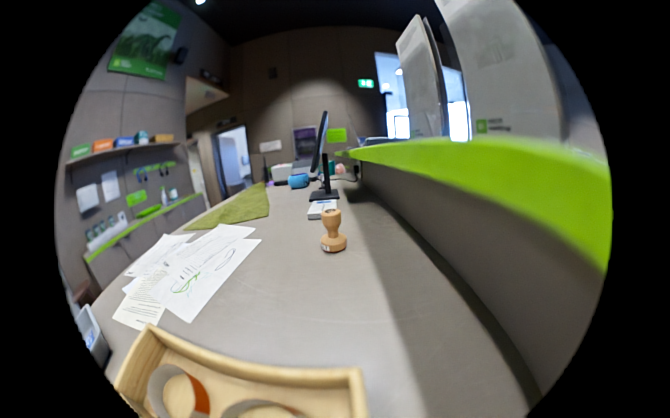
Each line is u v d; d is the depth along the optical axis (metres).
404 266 0.201
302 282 0.193
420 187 0.253
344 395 0.067
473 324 0.097
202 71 1.680
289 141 3.394
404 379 0.074
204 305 0.146
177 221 1.334
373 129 3.362
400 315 0.133
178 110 1.458
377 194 0.527
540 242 0.054
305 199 0.564
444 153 0.066
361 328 0.127
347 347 0.110
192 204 1.612
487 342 0.072
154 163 1.217
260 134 3.289
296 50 2.564
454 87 3.801
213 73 2.018
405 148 0.108
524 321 0.052
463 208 0.155
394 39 2.434
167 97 1.148
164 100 1.113
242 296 0.169
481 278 0.122
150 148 1.069
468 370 0.059
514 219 0.083
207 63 1.721
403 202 0.331
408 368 0.082
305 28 2.297
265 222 0.395
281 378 0.062
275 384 0.071
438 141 0.069
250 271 0.216
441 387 0.056
